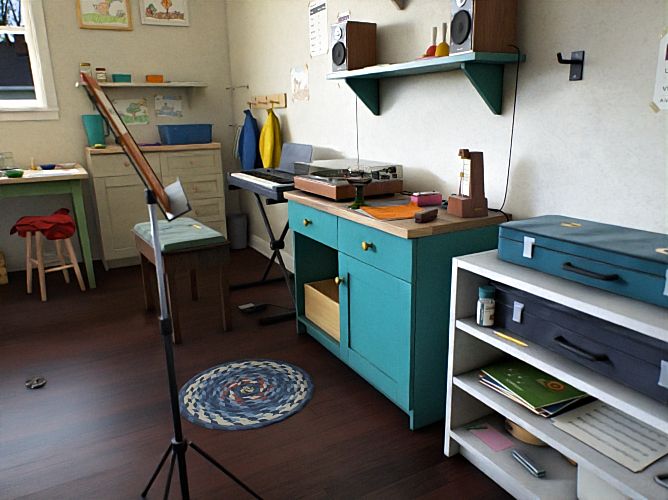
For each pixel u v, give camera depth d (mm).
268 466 1612
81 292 3242
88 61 3672
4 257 3688
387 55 2295
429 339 1719
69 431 1811
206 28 4008
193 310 2908
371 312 1888
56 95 3623
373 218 1746
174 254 2374
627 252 1137
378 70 1993
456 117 1969
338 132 2777
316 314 2419
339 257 2029
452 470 1578
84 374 2209
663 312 1059
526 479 1388
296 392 2026
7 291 3287
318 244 2516
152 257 2540
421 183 2214
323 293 2548
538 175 1675
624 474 1132
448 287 1708
